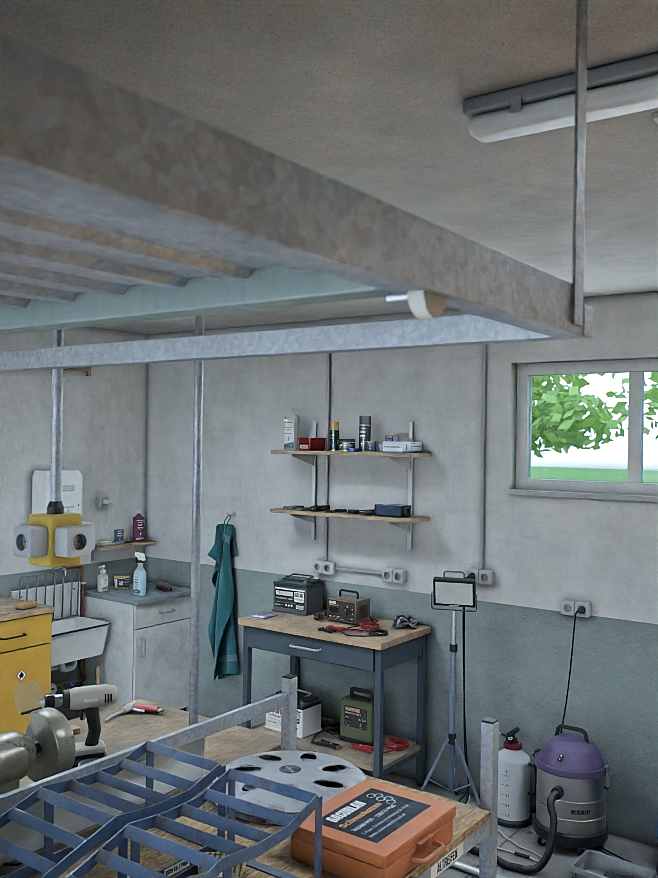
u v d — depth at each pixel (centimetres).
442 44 152.7
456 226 281.8
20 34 151.3
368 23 145.4
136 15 143.8
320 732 470.6
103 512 564.5
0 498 503.1
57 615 532.7
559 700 421.2
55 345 202.5
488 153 210.0
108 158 47.1
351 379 494.9
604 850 389.7
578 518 416.5
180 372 575.8
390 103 179.8
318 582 494.5
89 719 241.5
